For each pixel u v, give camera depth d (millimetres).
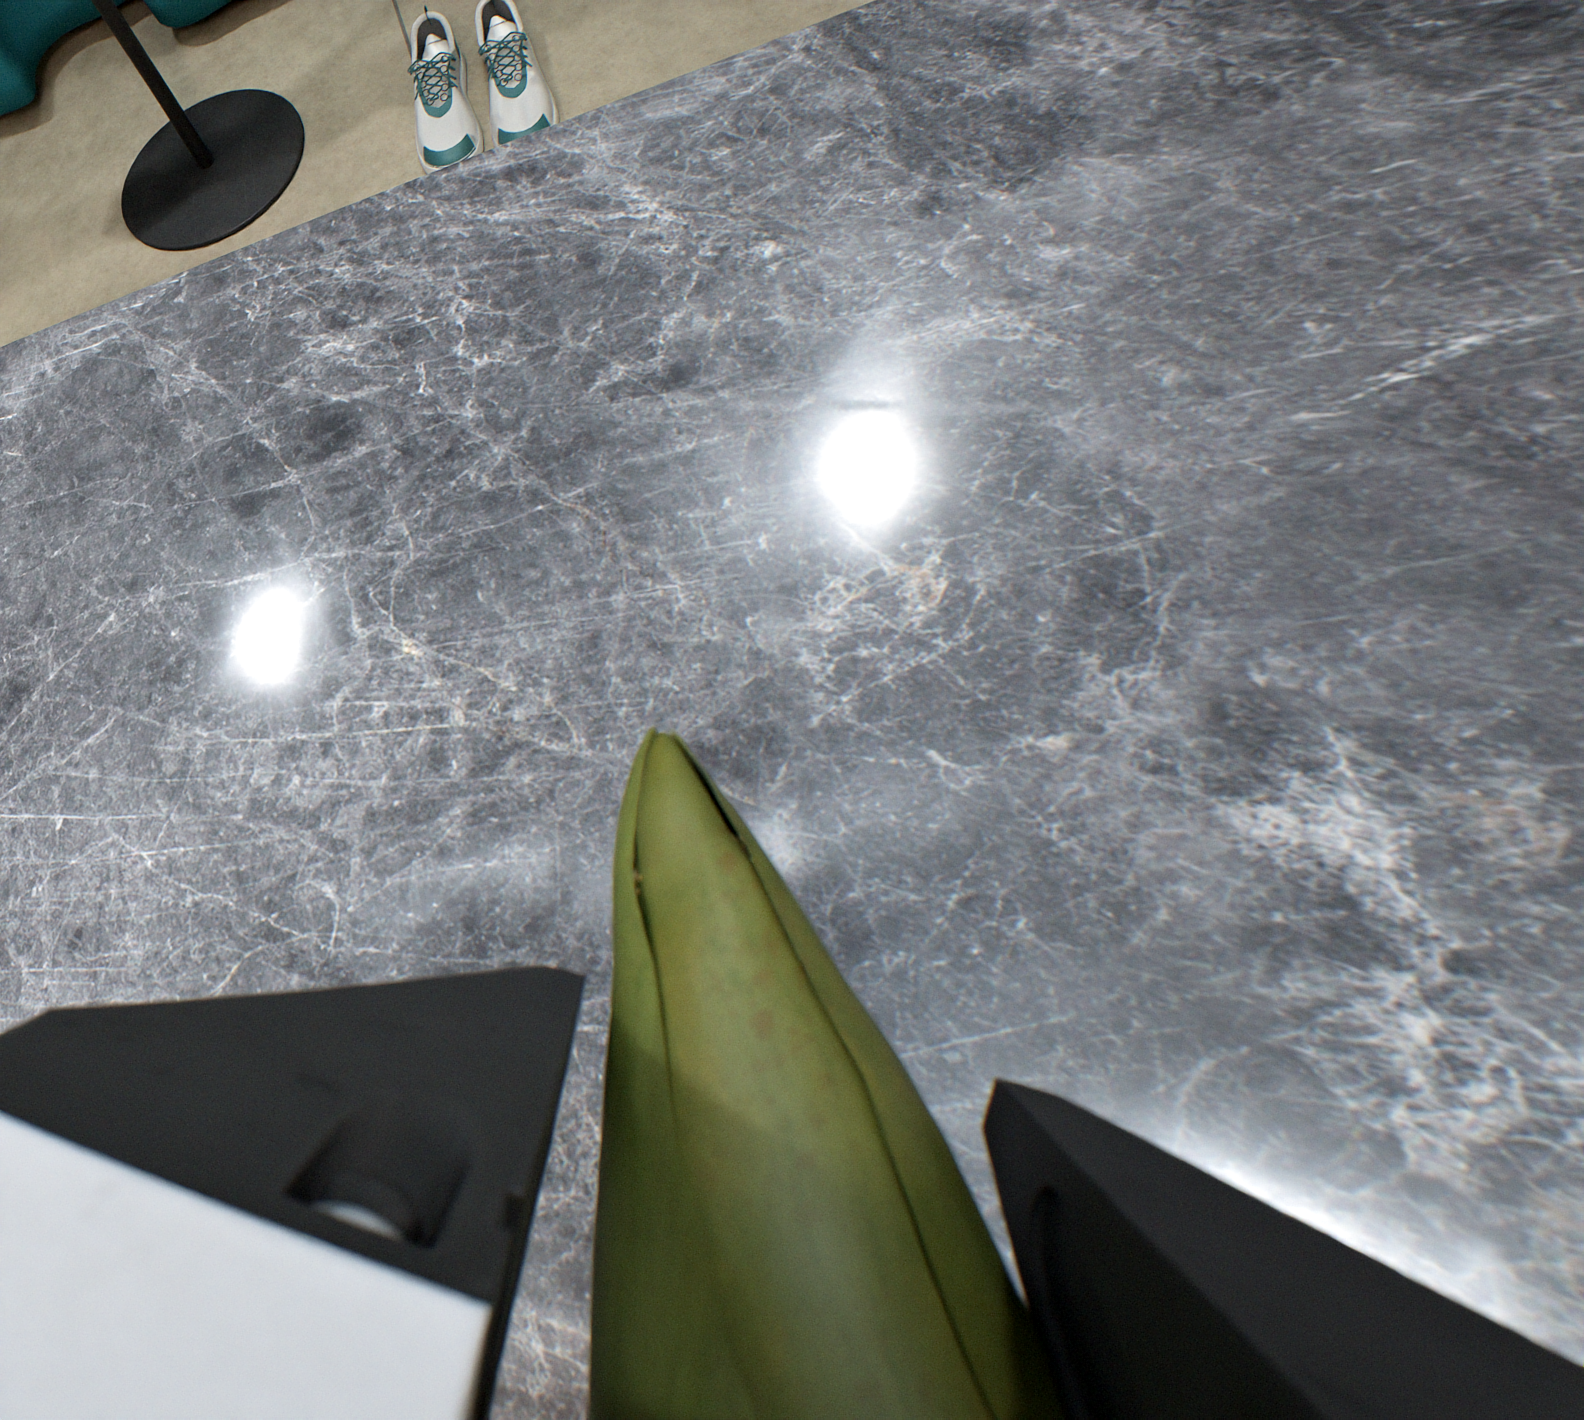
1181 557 204
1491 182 205
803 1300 68
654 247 306
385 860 271
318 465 337
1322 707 184
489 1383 59
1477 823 169
